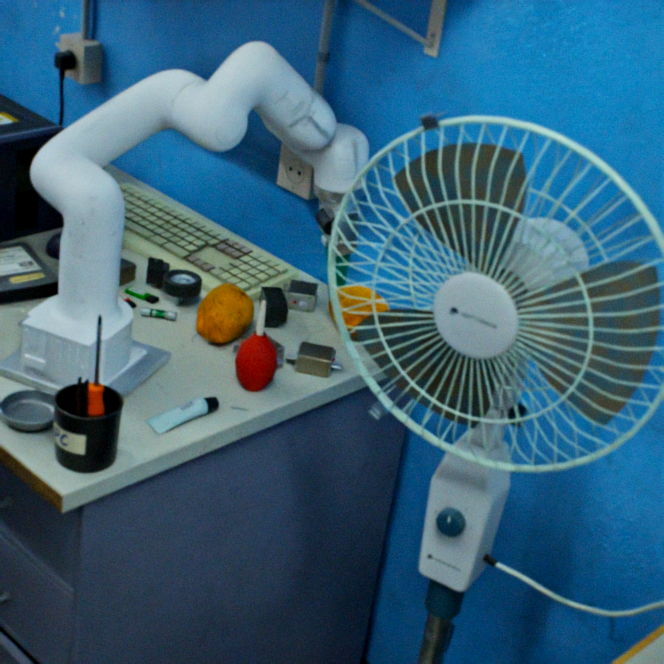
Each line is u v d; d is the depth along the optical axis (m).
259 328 1.844
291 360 1.972
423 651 1.726
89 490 1.649
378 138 2.057
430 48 1.930
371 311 2.010
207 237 2.246
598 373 1.357
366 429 2.060
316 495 2.040
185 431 1.772
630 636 1.966
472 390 1.513
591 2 1.730
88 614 1.770
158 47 2.372
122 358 1.842
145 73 2.417
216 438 1.785
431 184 1.437
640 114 1.723
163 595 1.871
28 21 2.633
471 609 2.189
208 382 1.889
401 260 2.091
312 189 2.138
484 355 1.407
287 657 2.189
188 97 1.803
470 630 2.204
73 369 1.790
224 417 1.814
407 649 2.329
